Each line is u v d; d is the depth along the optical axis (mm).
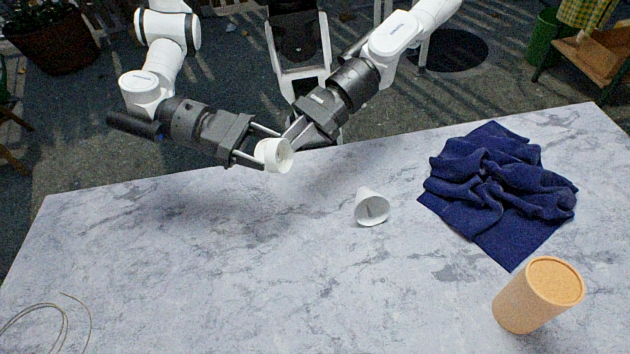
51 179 2115
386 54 593
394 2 3025
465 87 2189
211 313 642
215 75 2642
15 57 3281
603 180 720
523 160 712
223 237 746
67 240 793
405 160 822
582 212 680
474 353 548
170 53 702
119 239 777
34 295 712
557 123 837
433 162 757
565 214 647
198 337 617
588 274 603
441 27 2681
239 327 619
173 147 2165
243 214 779
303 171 839
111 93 2661
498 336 559
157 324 641
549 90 2075
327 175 822
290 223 748
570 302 437
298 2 795
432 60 2417
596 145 781
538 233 659
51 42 2695
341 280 652
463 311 590
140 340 626
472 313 586
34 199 2022
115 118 571
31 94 2801
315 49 903
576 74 2137
